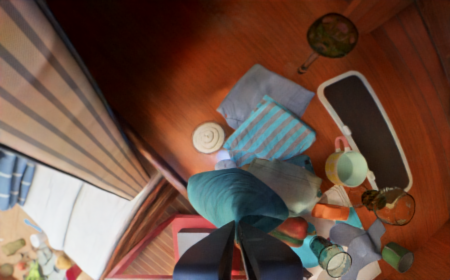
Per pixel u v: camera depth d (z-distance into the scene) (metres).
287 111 0.287
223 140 0.284
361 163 0.359
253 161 0.298
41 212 0.253
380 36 0.166
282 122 0.294
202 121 0.258
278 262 0.076
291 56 0.209
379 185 0.458
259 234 0.101
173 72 0.161
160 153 0.262
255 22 0.130
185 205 1.024
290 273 0.077
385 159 0.415
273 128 0.298
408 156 0.427
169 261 1.183
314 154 0.370
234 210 0.125
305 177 0.329
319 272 0.569
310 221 0.466
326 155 0.378
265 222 0.201
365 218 0.511
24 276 0.311
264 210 0.150
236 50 0.172
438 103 0.260
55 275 0.473
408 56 0.183
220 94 0.233
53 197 0.264
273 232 0.402
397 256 0.537
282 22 0.140
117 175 0.229
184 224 0.963
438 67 0.160
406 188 0.483
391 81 0.273
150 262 1.128
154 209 0.652
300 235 0.398
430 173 0.481
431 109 0.297
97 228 0.447
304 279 0.566
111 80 0.105
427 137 0.398
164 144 0.255
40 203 0.235
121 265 0.405
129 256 0.455
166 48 0.115
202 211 0.210
